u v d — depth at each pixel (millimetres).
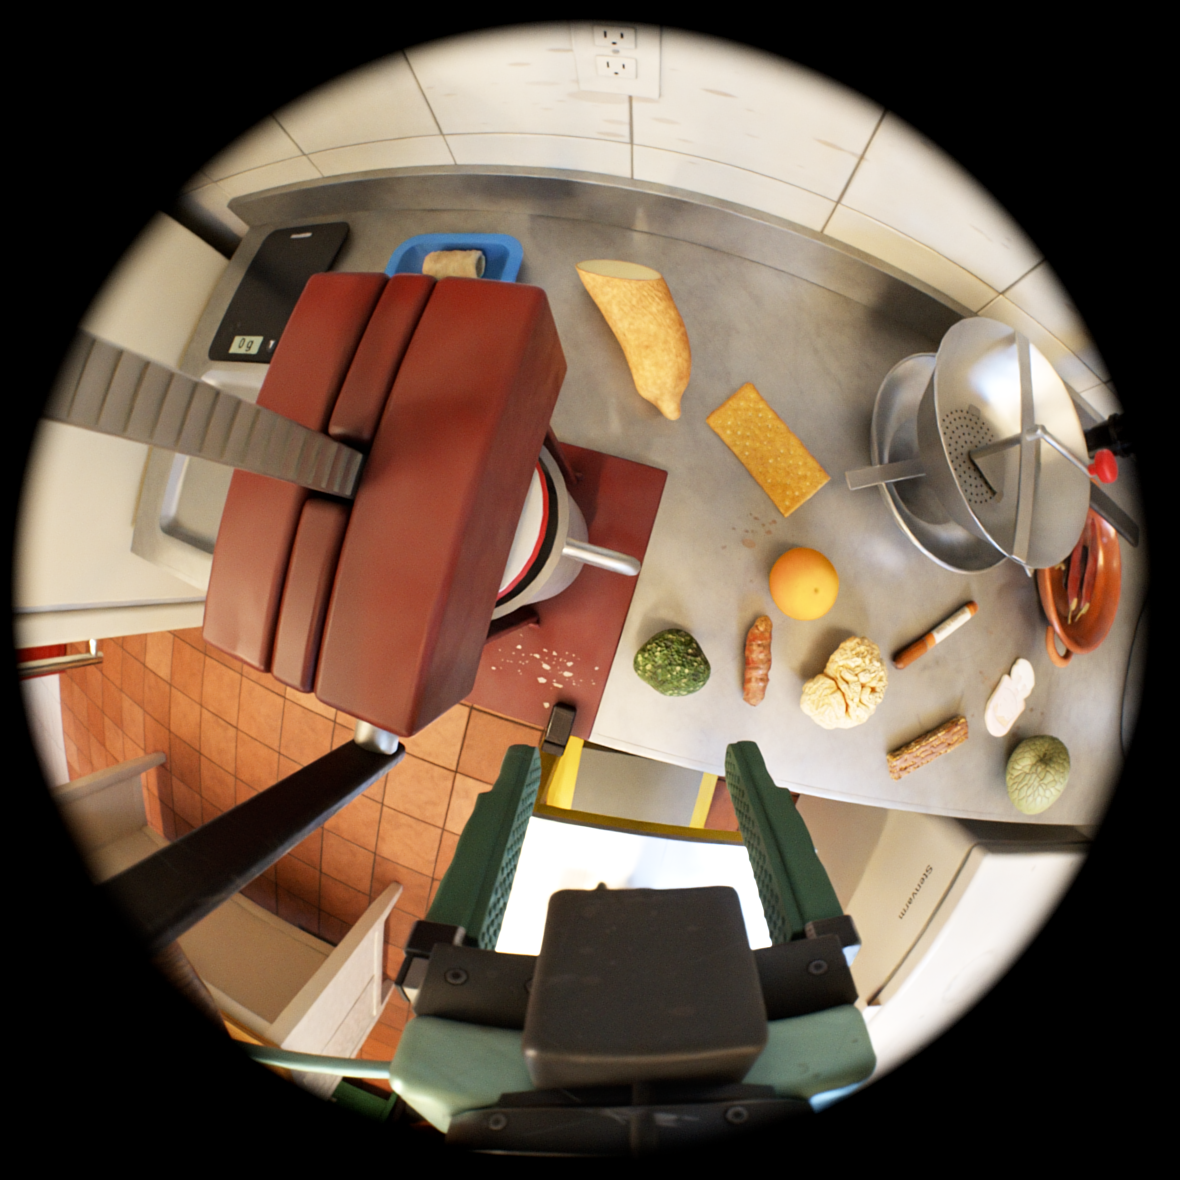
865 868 830
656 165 375
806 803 1240
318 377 137
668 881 590
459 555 138
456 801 1427
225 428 80
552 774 791
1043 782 376
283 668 140
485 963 79
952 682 468
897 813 808
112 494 519
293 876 1493
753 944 583
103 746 1593
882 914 692
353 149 380
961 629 466
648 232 482
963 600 466
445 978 74
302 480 112
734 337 480
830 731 482
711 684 491
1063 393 281
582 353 493
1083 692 445
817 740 484
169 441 66
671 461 489
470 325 133
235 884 76
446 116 329
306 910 1495
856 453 473
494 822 140
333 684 139
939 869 602
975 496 381
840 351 471
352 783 137
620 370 491
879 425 452
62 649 1566
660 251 483
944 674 469
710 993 51
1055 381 283
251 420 87
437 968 76
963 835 591
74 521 446
